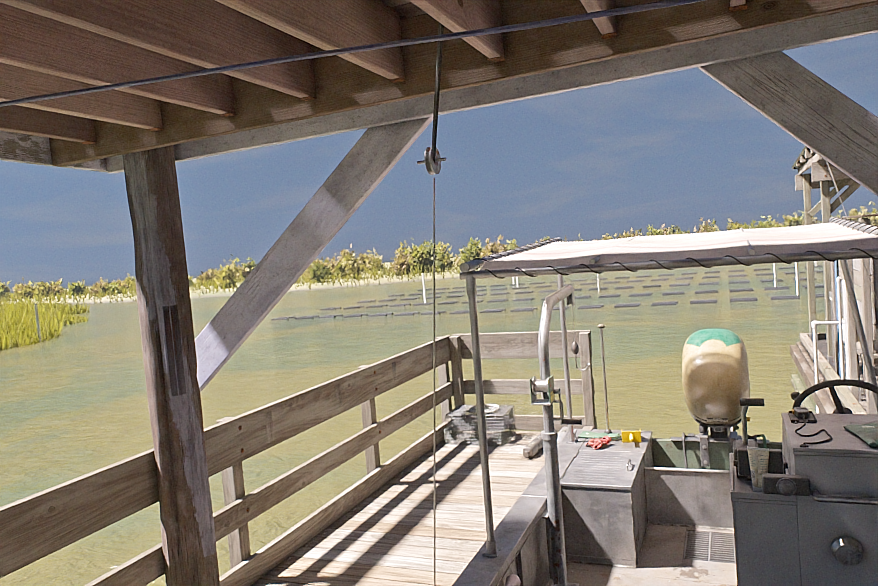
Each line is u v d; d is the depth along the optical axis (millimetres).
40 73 2508
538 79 2723
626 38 2298
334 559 4206
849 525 2285
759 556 2395
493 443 6400
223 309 3443
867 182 2387
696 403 4459
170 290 3272
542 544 3634
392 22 2523
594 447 4474
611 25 2200
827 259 2479
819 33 2362
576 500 3885
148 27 1956
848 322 6880
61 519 2882
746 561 2412
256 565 4009
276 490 4212
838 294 7859
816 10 2093
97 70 2262
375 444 5472
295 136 3151
